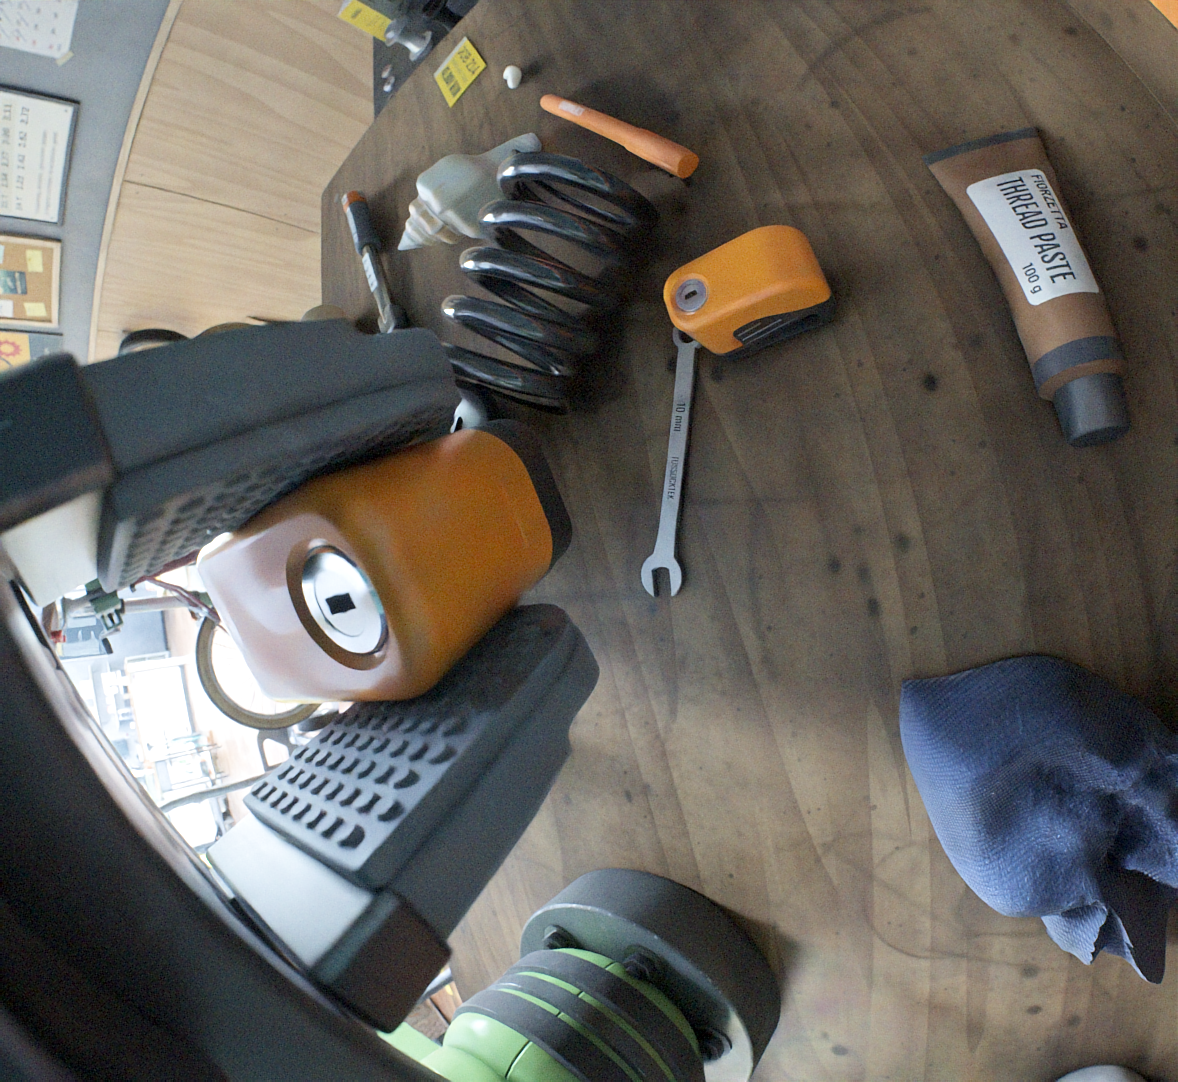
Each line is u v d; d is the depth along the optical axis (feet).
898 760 0.616
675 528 0.835
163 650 25.602
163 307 5.356
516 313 0.720
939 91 0.490
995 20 0.393
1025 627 0.509
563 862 1.045
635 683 0.911
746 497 0.768
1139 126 0.305
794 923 0.702
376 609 0.185
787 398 0.716
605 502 0.942
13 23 1.335
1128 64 0.279
